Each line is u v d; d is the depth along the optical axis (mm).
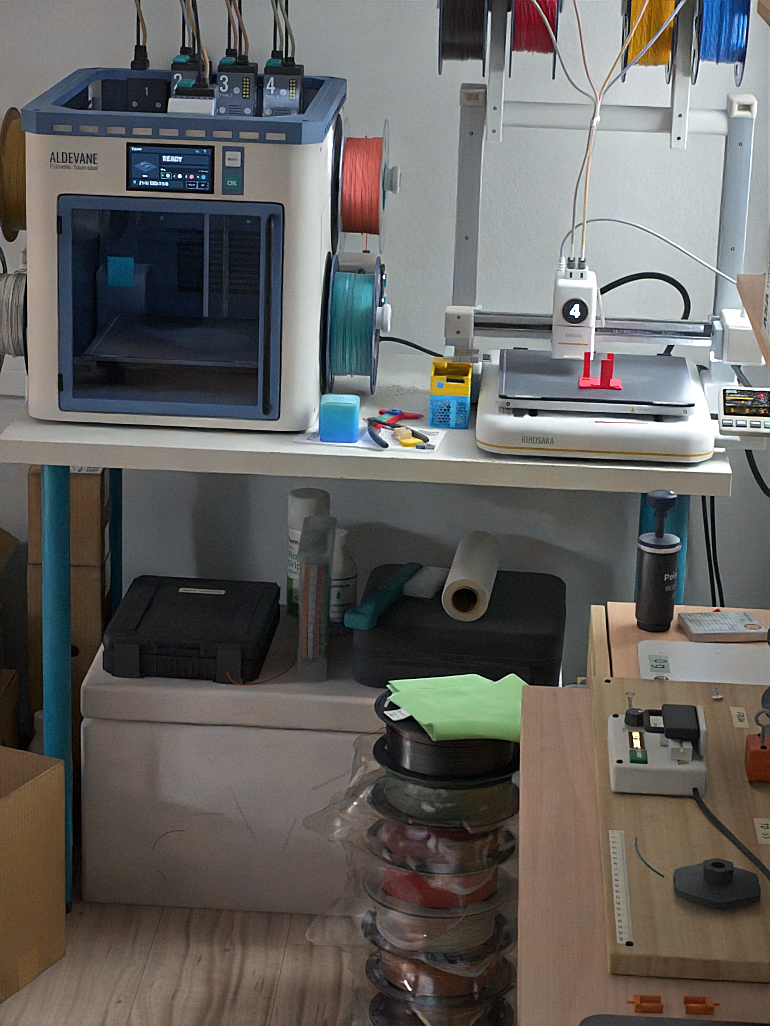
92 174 3325
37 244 3362
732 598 4008
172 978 3452
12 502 4034
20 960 3391
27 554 4059
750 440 3376
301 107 3711
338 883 3633
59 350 3409
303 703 3553
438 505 3991
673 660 2964
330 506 4003
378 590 3631
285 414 3407
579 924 1883
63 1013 3348
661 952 1803
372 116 3813
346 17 3771
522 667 3542
